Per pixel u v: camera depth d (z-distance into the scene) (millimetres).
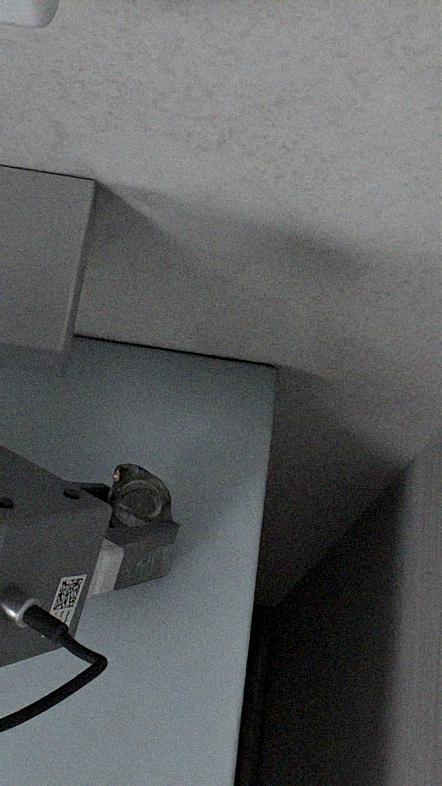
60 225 441
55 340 421
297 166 427
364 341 574
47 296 428
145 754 526
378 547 808
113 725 530
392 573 751
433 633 628
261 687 1289
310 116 395
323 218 462
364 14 341
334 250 486
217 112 400
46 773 517
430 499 681
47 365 436
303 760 977
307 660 1039
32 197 444
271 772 1152
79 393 594
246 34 357
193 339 597
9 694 529
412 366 597
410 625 682
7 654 359
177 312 567
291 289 527
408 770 633
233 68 374
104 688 536
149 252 509
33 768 517
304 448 749
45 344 420
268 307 549
